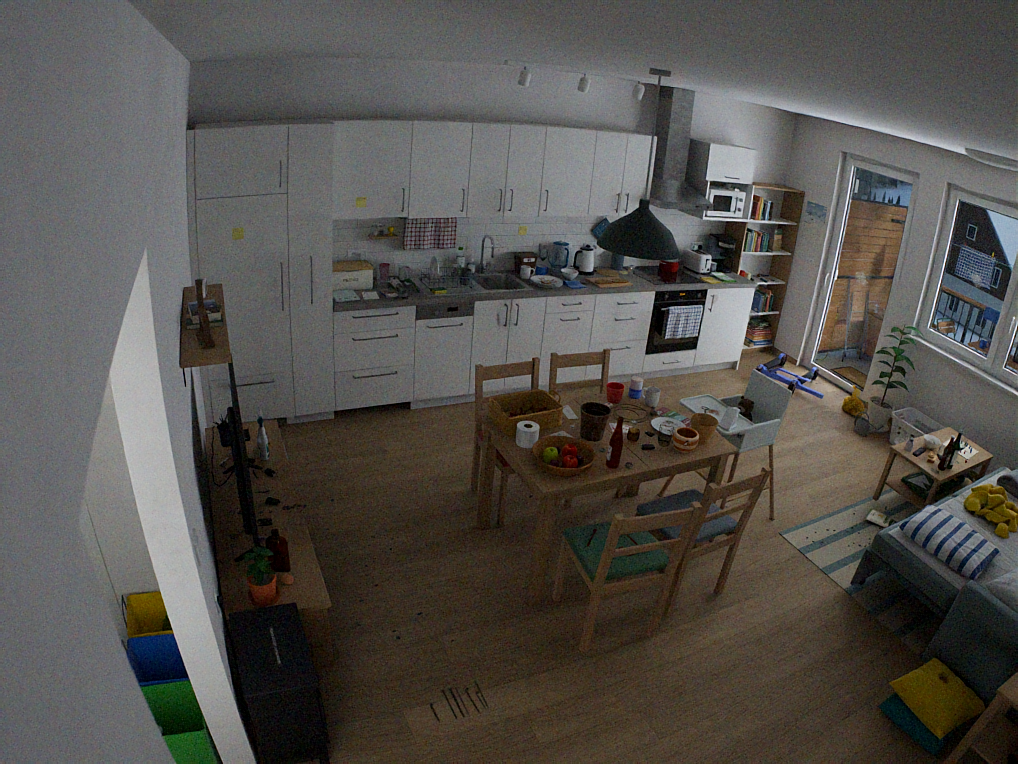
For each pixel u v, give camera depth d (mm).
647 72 3236
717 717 2712
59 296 502
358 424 4903
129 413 1435
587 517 4096
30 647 306
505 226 5426
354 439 4706
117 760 418
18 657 284
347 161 4364
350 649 2969
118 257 879
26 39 377
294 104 4327
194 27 1417
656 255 2947
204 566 1996
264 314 4318
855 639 3147
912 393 5365
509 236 5480
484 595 3403
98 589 511
